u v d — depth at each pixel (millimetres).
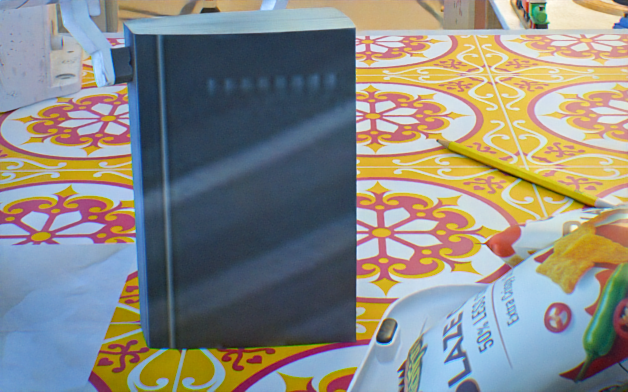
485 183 826
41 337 636
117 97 1014
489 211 782
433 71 1075
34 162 875
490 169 851
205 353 617
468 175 840
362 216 775
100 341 630
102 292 681
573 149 888
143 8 4291
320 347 621
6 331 643
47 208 795
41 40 1002
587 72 1069
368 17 4137
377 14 4175
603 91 1017
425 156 876
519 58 1112
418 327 613
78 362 611
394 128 933
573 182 828
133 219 776
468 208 786
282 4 628
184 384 591
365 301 667
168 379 595
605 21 2501
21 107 993
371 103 991
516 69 1079
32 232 760
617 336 441
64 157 883
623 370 441
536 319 467
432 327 531
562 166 856
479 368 471
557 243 506
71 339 633
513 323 474
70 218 779
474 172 846
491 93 1014
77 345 627
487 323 484
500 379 462
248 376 596
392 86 1035
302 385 588
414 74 1067
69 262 718
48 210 792
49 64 1010
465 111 970
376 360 582
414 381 513
